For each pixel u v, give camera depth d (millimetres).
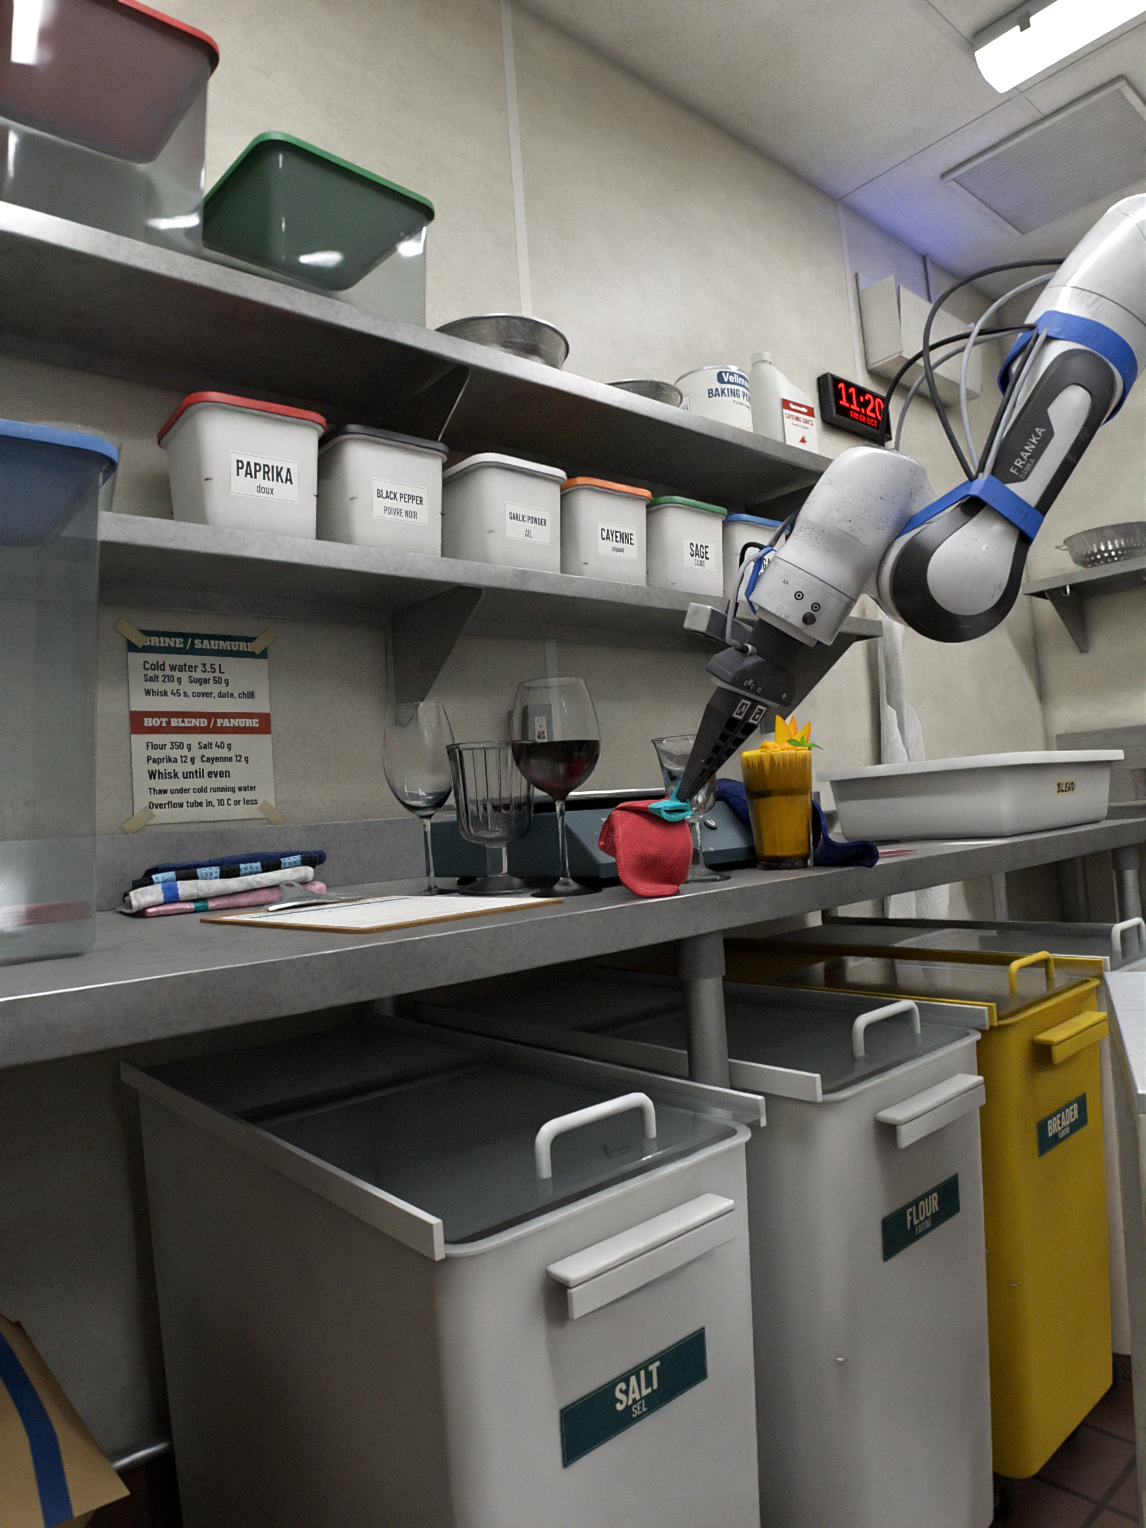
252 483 1247
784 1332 976
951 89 2308
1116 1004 897
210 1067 1205
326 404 1600
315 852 1251
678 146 2287
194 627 1424
